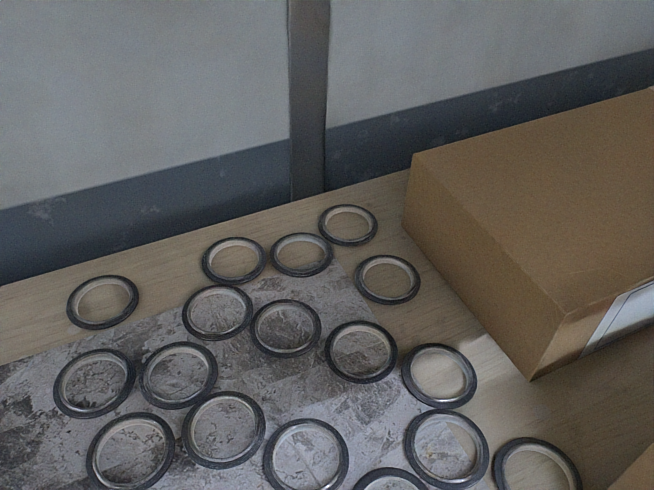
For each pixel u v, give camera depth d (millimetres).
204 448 403
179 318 482
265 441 408
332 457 402
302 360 457
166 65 518
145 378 434
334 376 448
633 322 465
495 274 449
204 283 513
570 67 773
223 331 467
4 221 551
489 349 473
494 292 458
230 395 426
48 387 433
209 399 424
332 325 482
